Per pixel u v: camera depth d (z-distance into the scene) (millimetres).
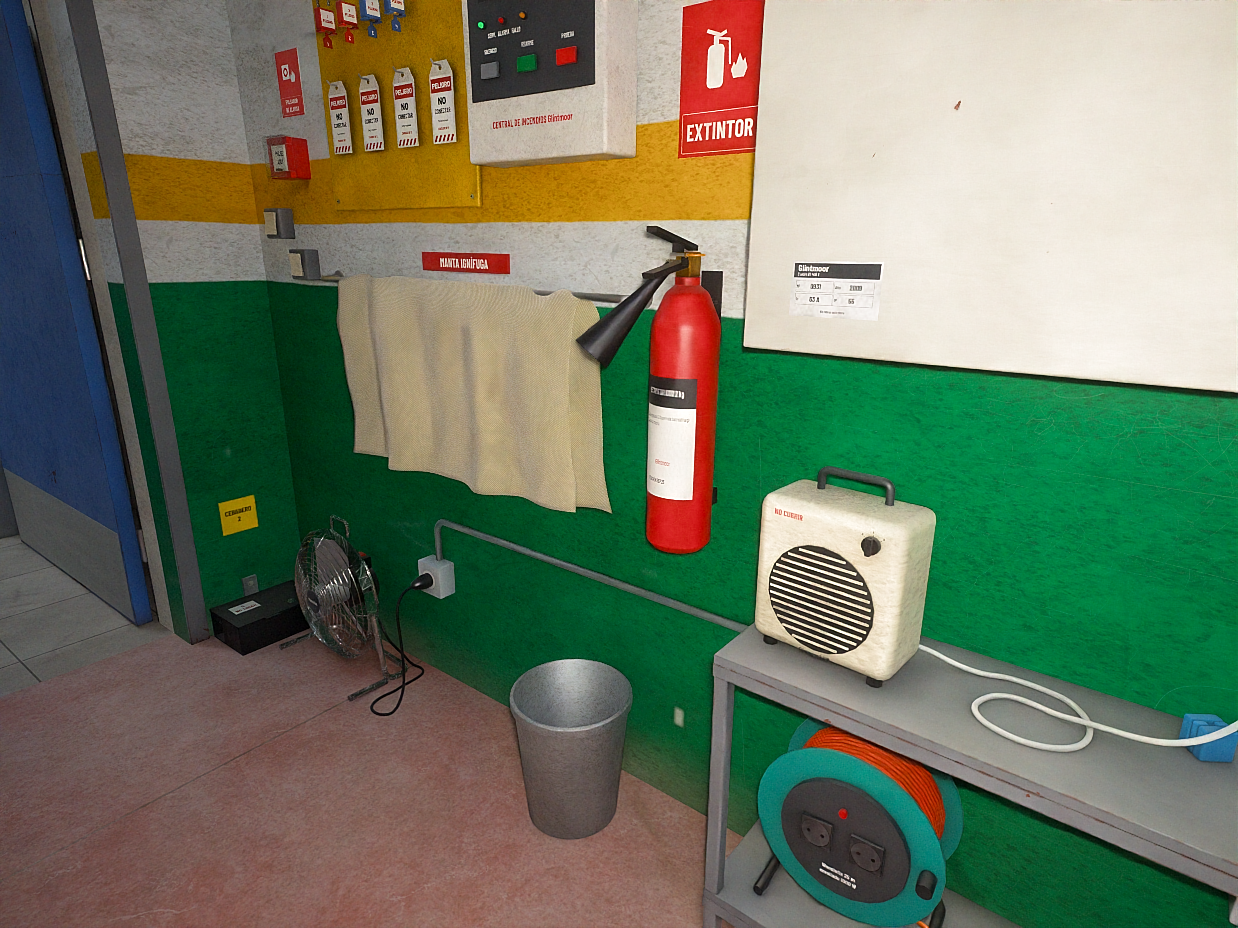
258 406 2144
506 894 1316
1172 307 683
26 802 1539
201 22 1867
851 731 954
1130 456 914
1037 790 825
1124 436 913
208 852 1408
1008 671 1036
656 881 1344
